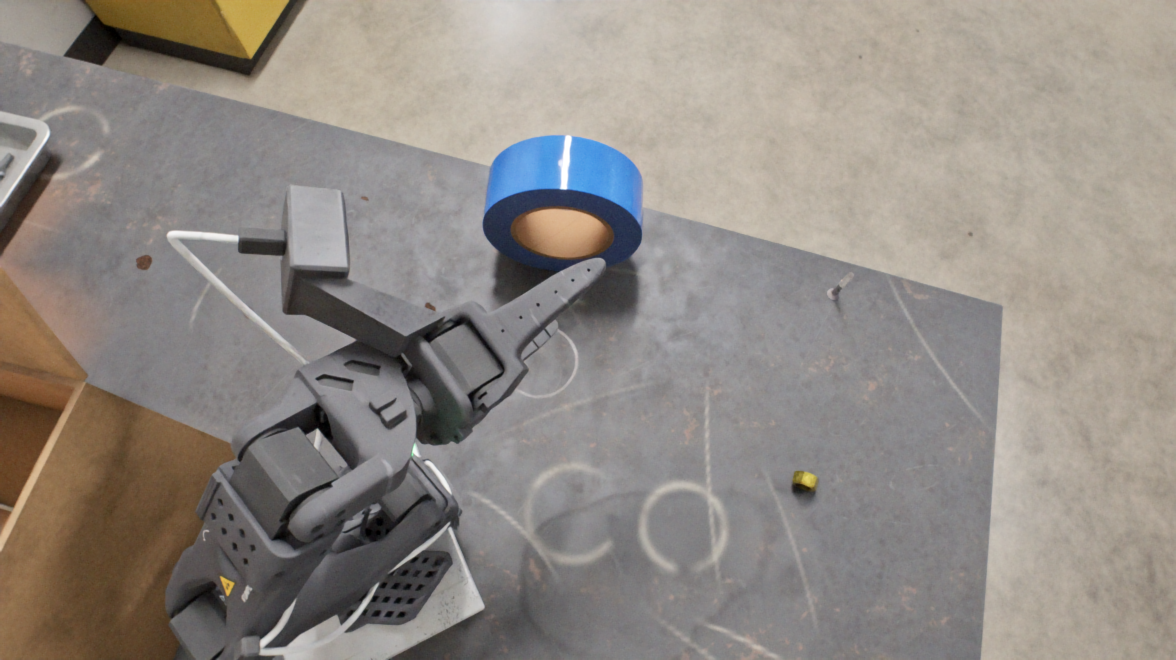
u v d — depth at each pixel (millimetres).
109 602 380
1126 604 1328
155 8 1578
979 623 486
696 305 575
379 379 280
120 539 380
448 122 1715
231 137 624
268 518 248
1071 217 1678
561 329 562
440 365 278
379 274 576
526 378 545
